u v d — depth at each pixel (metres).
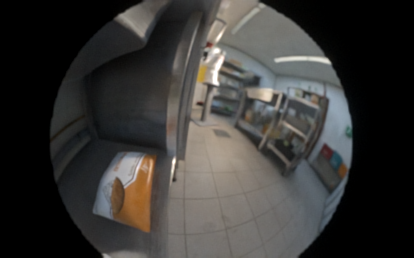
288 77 1.492
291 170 0.717
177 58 0.166
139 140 0.377
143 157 0.211
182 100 0.309
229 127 1.634
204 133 1.149
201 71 2.071
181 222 0.269
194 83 0.278
